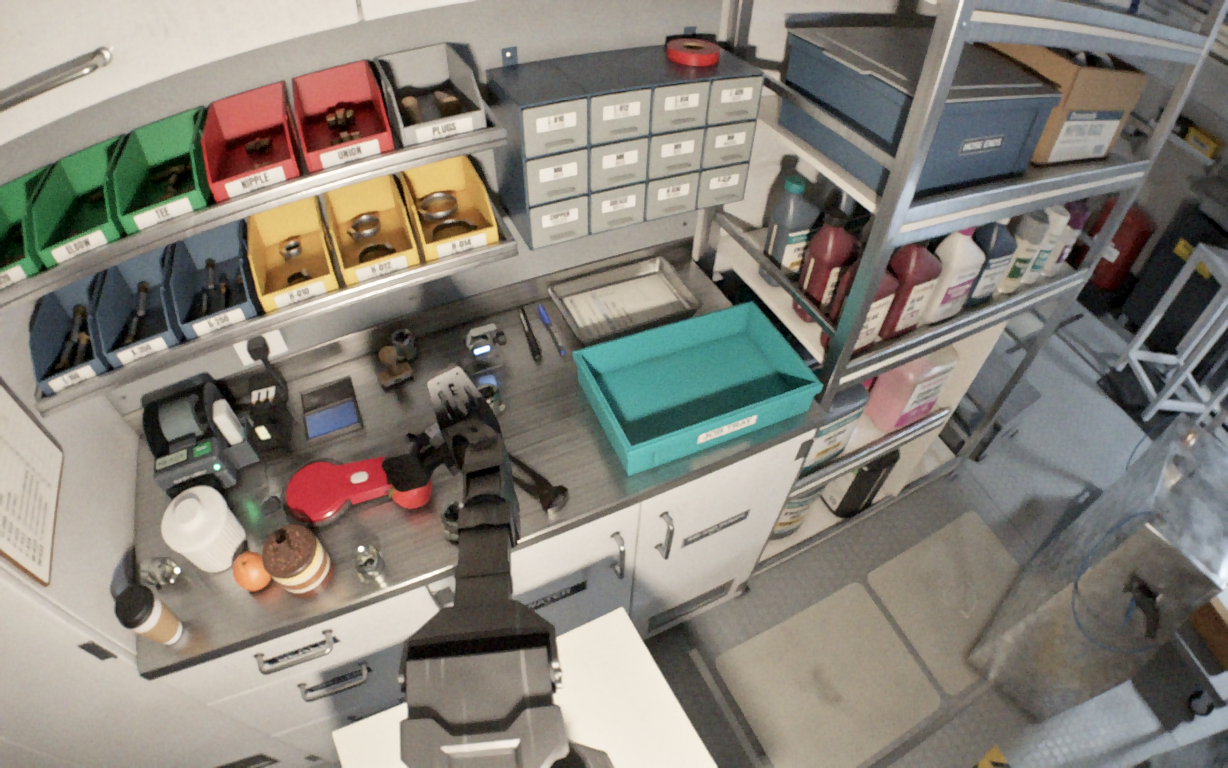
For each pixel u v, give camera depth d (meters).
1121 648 1.152
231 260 0.843
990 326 1.247
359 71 0.748
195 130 0.619
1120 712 1.481
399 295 1.064
